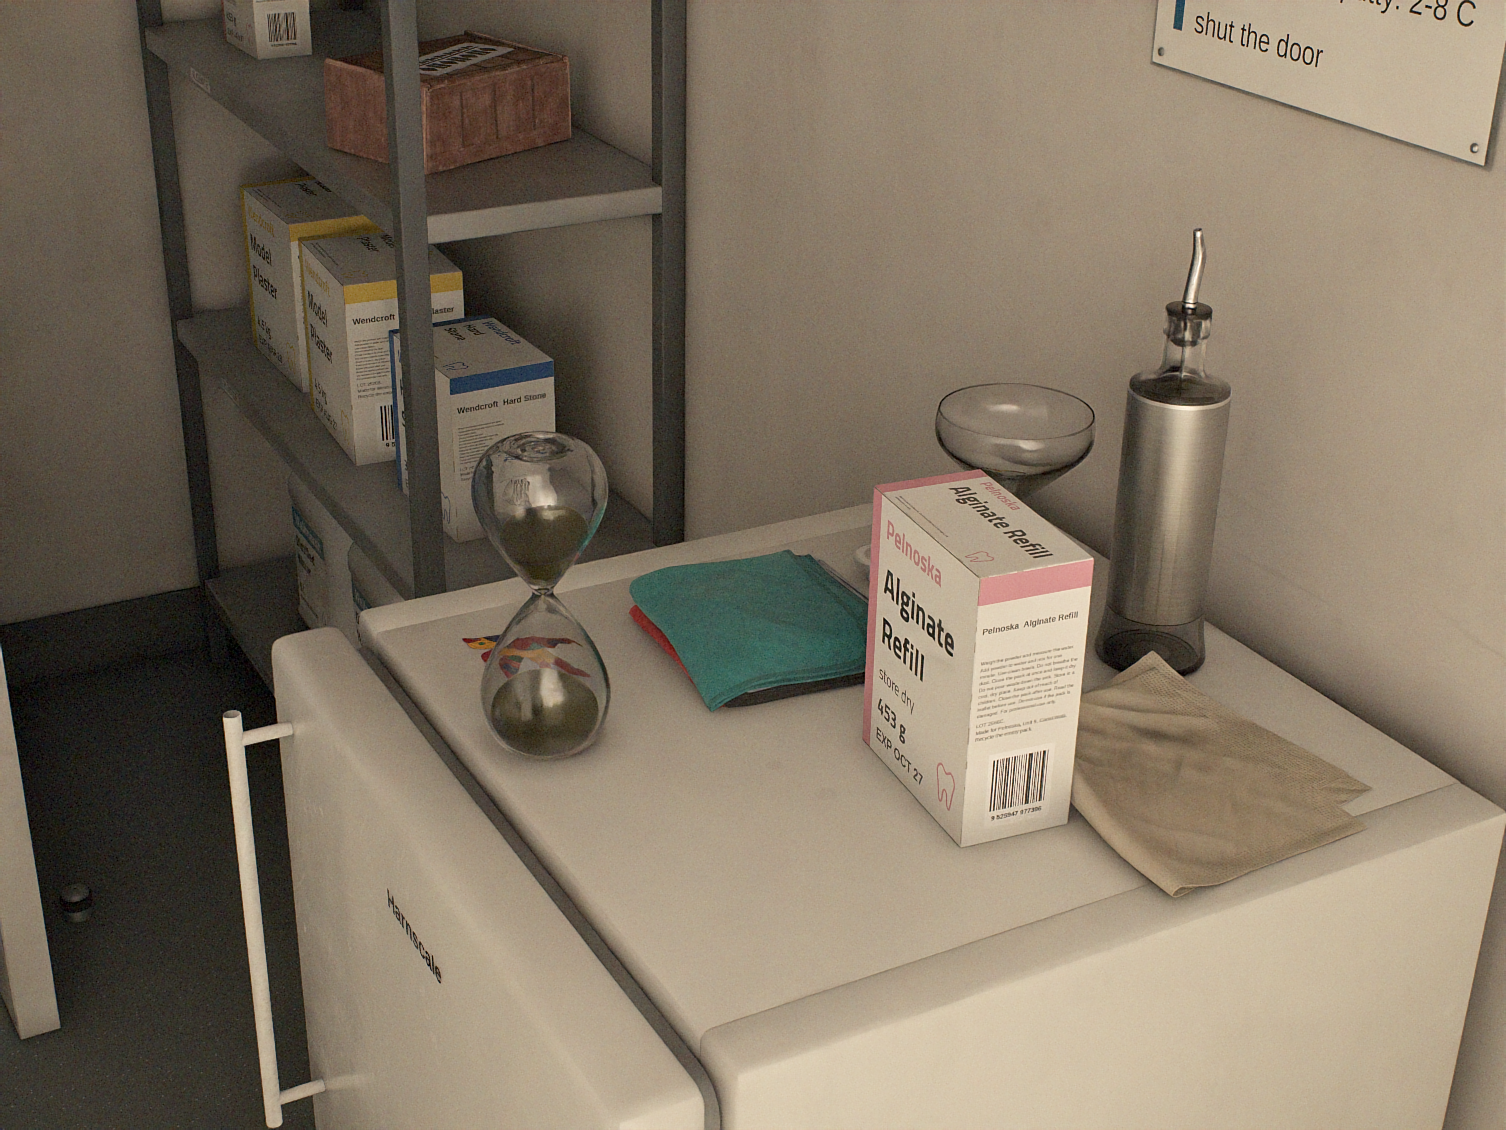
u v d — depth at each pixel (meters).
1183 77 1.390
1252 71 1.326
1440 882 1.211
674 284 2.111
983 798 1.162
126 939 2.493
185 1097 2.240
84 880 2.601
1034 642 1.130
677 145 2.050
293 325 2.609
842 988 1.054
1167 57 1.395
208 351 2.767
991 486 1.205
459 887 1.137
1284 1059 1.205
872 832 1.184
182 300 2.869
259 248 2.673
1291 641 1.405
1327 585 1.363
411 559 2.207
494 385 2.192
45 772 2.828
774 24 1.857
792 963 1.072
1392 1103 1.280
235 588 3.028
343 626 2.791
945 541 1.136
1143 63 1.423
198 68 2.501
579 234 2.334
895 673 1.216
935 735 1.178
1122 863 1.161
